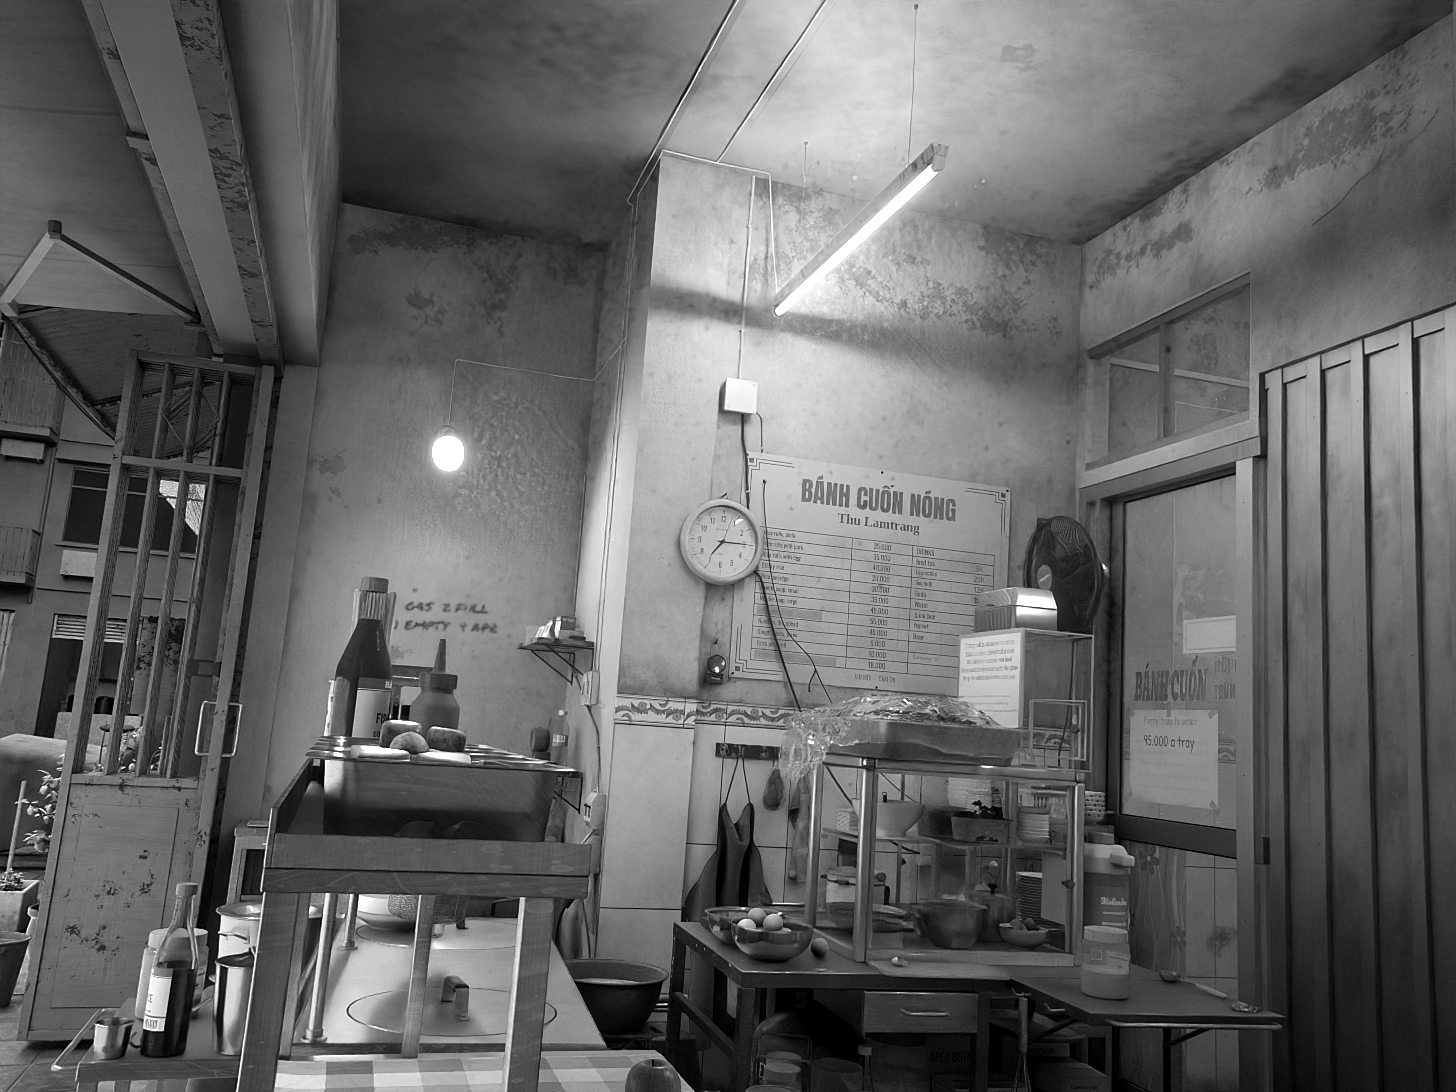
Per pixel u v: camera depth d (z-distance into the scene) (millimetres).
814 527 4295
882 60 3612
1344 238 3493
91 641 4195
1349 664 3333
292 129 2821
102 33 2541
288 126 2808
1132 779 4244
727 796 4036
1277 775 3517
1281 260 3726
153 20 2418
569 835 4481
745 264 4354
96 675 4322
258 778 4513
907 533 4404
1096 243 4713
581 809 4321
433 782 776
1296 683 3508
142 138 2971
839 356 4421
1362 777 3231
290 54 2500
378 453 4801
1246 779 3622
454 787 780
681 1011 3200
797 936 2734
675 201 4281
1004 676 3082
